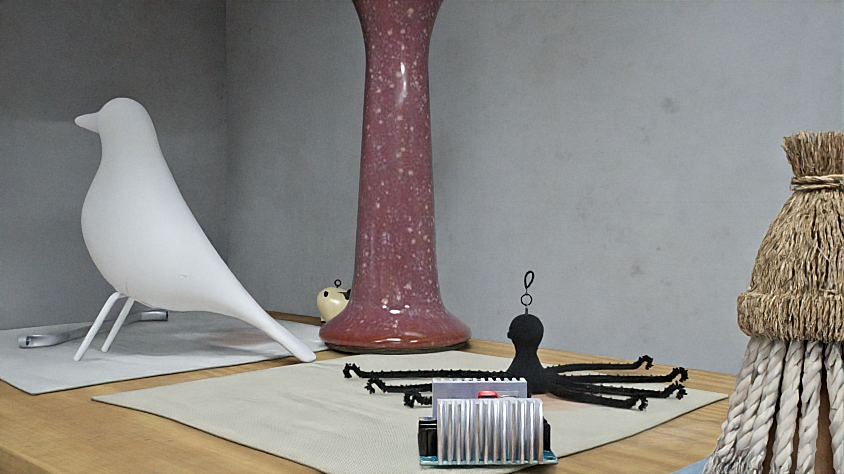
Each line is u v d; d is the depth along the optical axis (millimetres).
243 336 752
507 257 770
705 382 561
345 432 423
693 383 557
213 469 370
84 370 588
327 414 463
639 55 676
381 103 679
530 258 752
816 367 281
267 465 376
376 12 675
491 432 364
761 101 610
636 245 680
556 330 734
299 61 975
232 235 1074
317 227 957
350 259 919
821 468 283
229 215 1078
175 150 1026
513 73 763
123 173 614
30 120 902
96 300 956
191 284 609
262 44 1024
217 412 465
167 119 1017
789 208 299
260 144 1030
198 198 1050
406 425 440
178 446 407
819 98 583
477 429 357
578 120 716
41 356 647
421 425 375
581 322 716
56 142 922
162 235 608
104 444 411
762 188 610
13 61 889
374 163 680
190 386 534
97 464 379
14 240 891
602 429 429
